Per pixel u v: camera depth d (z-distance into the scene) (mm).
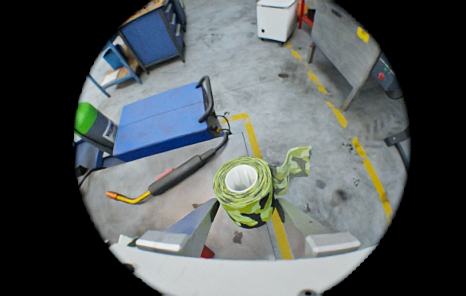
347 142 1250
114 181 418
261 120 1466
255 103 1572
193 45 2301
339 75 1617
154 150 723
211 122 795
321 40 1335
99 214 374
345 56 1109
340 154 1213
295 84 1625
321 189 1113
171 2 2091
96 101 2061
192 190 379
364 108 1381
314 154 1244
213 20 2676
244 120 1492
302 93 1555
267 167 137
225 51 2086
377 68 860
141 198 362
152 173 415
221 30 2419
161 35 1717
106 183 419
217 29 2458
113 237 341
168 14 1626
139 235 340
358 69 1022
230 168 147
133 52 1751
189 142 734
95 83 1736
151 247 61
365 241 895
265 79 1715
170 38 1784
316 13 1238
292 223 95
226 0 3204
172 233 70
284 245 979
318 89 1555
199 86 792
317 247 59
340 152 1220
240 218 130
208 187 377
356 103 1418
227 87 1734
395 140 1129
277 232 1023
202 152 425
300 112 1450
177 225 87
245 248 306
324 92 1528
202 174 395
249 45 2083
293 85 1621
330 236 66
